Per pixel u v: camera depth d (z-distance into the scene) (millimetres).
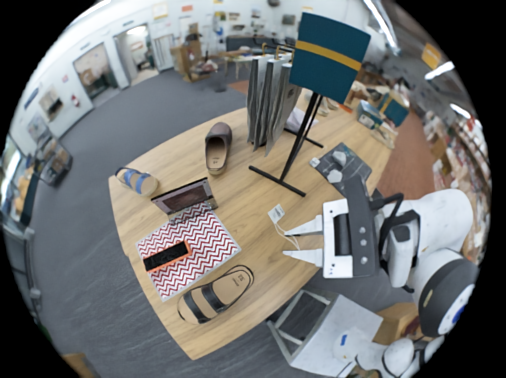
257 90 274
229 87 2520
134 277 950
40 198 1151
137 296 874
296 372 600
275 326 703
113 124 2026
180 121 1913
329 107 799
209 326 283
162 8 1429
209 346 253
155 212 425
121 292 860
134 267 337
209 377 572
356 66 119
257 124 339
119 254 1024
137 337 675
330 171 525
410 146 2223
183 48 2262
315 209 449
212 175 497
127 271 964
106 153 1635
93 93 3325
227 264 366
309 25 102
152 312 829
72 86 1471
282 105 271
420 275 85
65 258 847
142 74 3862
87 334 469
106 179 1409
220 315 300
